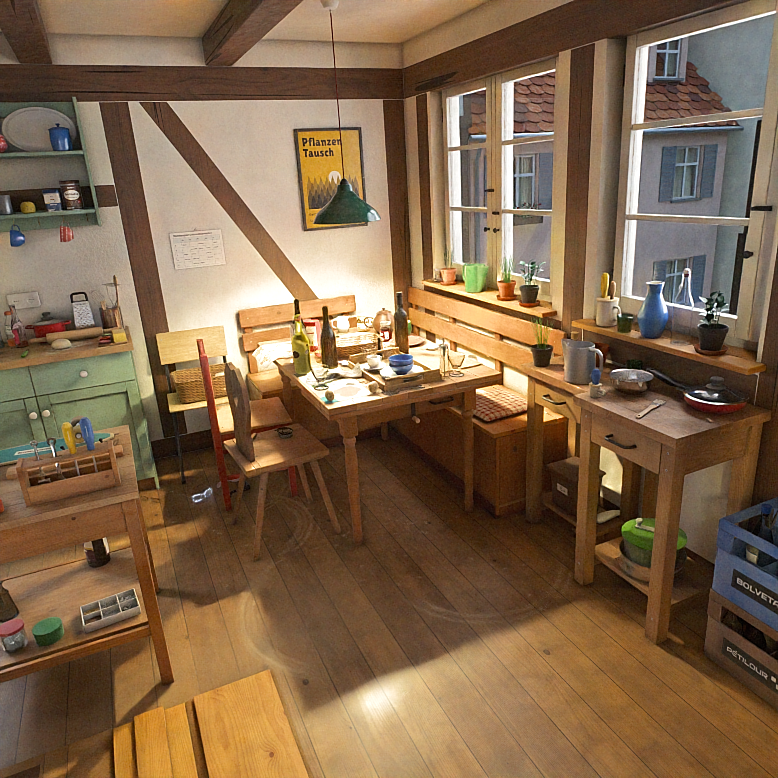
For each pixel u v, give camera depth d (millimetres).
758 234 2086
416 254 4288
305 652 2291
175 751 1893
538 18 2763
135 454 3473
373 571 2736
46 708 2110
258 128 3709
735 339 2285
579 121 2654
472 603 2497
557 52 2697
